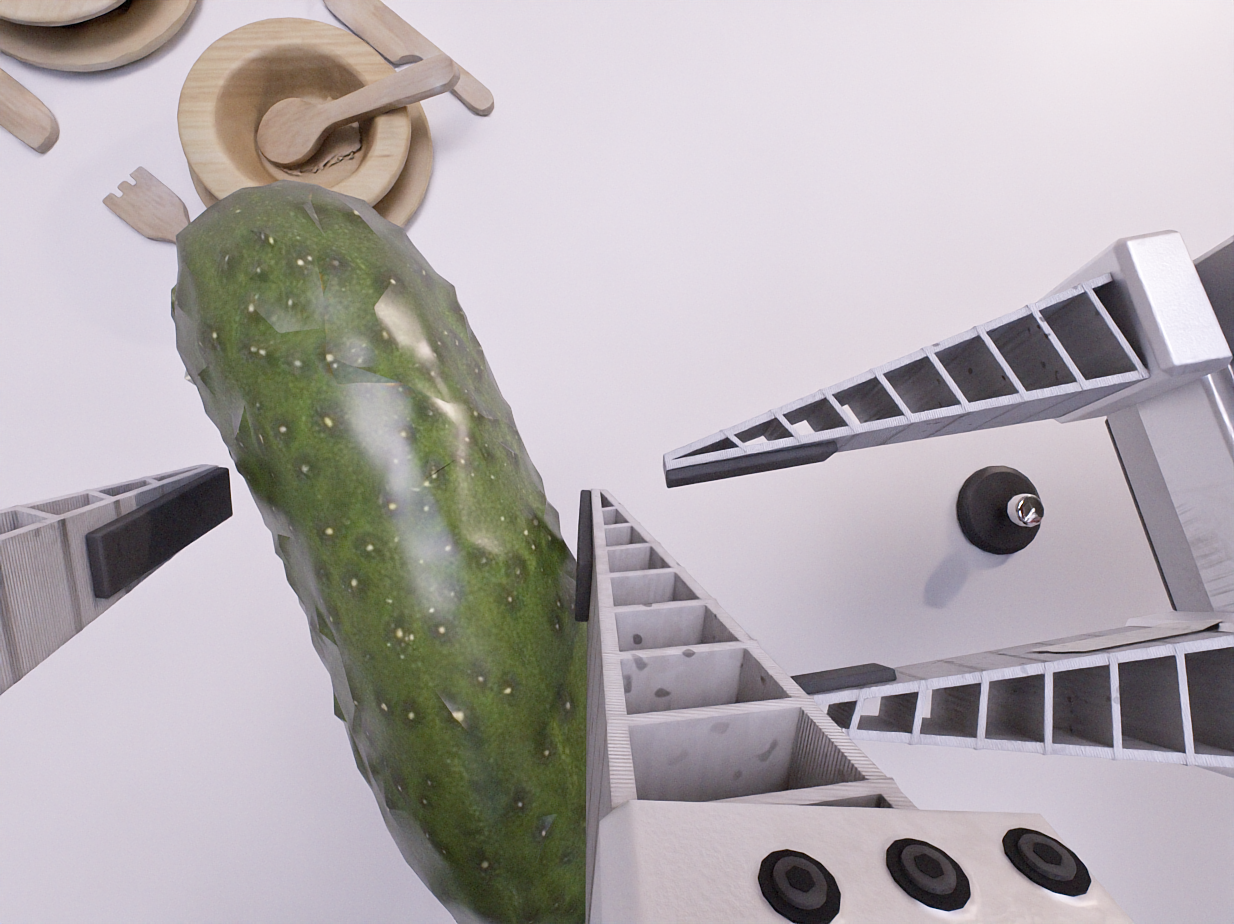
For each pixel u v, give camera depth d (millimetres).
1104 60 427
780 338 383
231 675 331
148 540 94
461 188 366
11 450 327
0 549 72
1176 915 386
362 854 332
